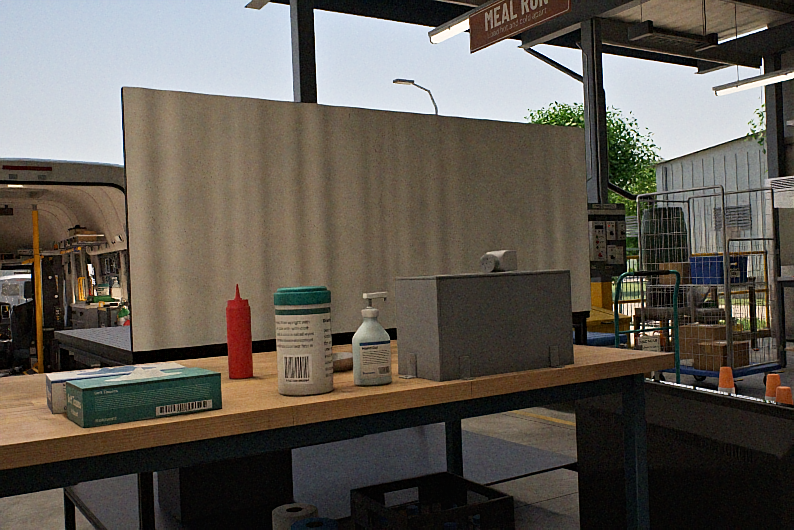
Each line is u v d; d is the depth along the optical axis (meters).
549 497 3.617
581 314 3.306
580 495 2.693
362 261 2.702
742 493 1.996
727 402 2.097
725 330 6.492
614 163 38.490
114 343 2.595
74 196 7.618
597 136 8.441
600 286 8.444
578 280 3.272
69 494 3.276
